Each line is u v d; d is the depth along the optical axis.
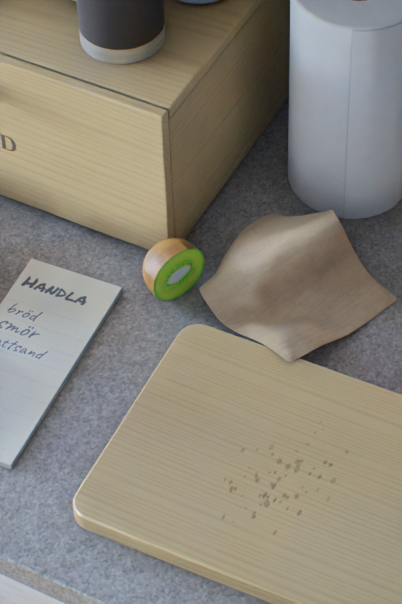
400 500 1.387
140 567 1.372
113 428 1.462
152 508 1.386
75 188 1.569
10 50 1.505
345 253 1.544
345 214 1.607
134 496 1.394
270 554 1.356
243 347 1.493
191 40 1.509
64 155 1.543
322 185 1.590
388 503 1.385
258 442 1.427
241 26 1.534
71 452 1.446
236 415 1.446
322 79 1.496
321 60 1.481
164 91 1.466
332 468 1.409
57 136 1.529
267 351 1.490
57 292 1.554
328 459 1.414
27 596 1.447
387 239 1.597
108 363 1.507
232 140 1.614
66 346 1.513
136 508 1.387
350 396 1.456
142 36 1.472
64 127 1.515
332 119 1.525
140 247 1.596
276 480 1.402
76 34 1.517
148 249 1.580
